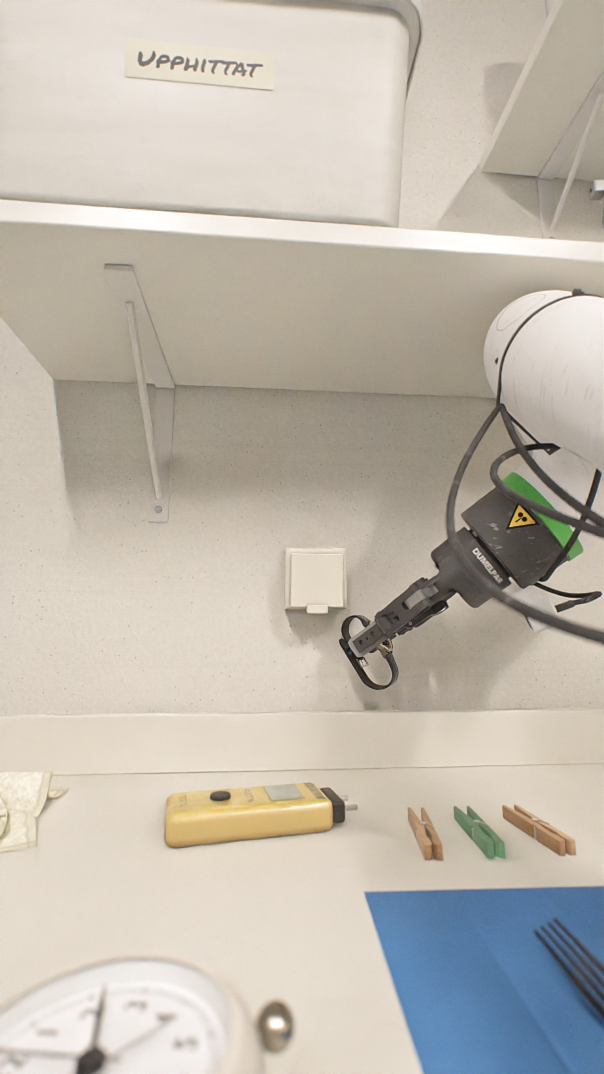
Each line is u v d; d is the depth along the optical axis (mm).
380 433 661
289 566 575
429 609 516
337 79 421
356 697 599
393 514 643
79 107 398
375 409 666
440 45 784
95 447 624
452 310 492
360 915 272
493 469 345
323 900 287
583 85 626
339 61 423
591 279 448
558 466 460
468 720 572
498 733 572
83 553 600
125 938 251
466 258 423
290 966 231
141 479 622
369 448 656
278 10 423
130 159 397
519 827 389
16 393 628
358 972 227
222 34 416
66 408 630
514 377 382
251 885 303
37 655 576
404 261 427
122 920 267
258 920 267
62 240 404
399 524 641
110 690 576
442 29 790
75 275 445
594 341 310
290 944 247
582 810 430
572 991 214
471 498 656
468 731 570
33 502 606
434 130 754
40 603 586
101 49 405
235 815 364
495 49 792
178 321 511
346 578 623
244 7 421
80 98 399
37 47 401
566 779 518
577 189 758
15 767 523
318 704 593
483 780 513
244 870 322
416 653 614
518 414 400
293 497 635
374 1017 201
